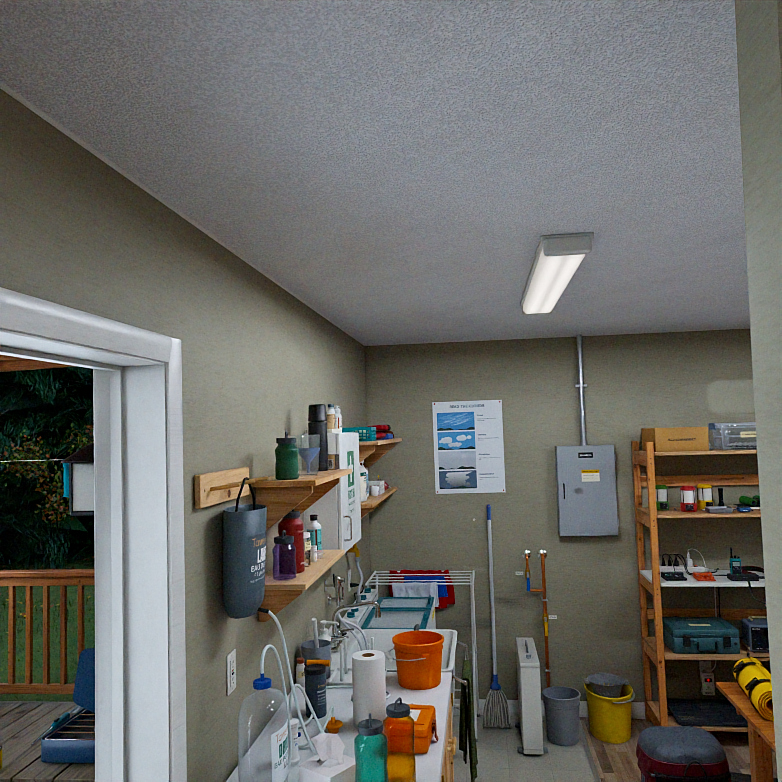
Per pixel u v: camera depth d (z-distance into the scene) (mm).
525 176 1685
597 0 1001
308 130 1394
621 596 4572
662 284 3052
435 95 1265
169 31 1045
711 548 4519
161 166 1558
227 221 1968
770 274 821
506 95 1273
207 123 1351
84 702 2417
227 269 2224
